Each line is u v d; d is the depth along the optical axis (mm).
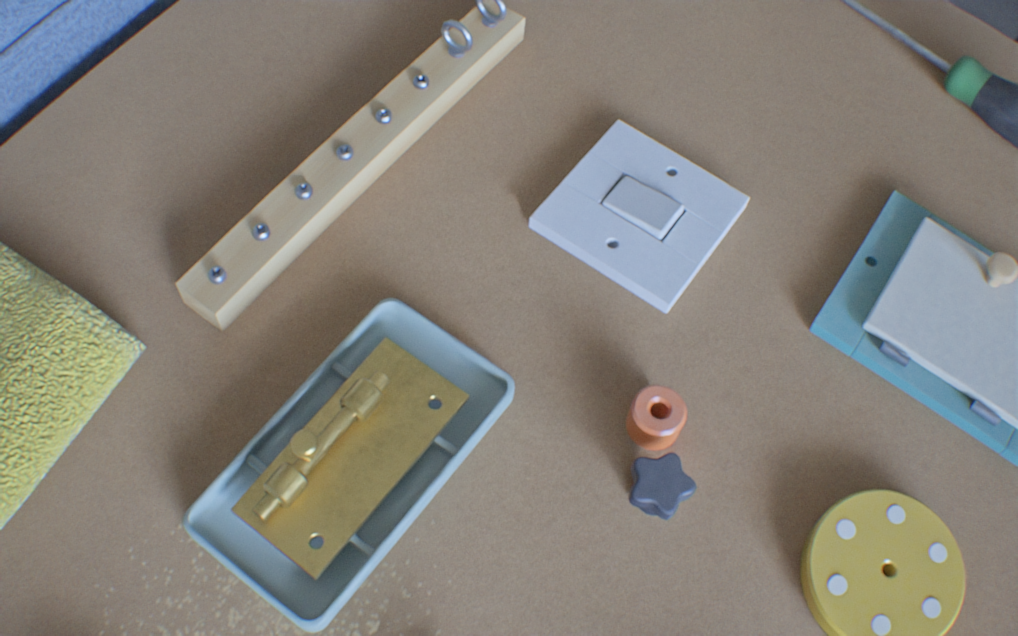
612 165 543
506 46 584
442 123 562
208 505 438
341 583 427
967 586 443
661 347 498
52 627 409
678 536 450
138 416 463
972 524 459
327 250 515
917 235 525
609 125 568
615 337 500
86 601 417
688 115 576
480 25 578
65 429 448
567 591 434
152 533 435
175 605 420
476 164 549
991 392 479
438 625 424
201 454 456
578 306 507
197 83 568
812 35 618
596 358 493
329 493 436
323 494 436
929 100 597
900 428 483
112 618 414
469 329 497
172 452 455
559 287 512
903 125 585
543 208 525
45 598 415
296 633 418
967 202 558
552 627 426
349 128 534
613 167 542
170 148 543
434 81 554
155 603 419
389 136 532
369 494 437
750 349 501
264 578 426
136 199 525
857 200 553
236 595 424
